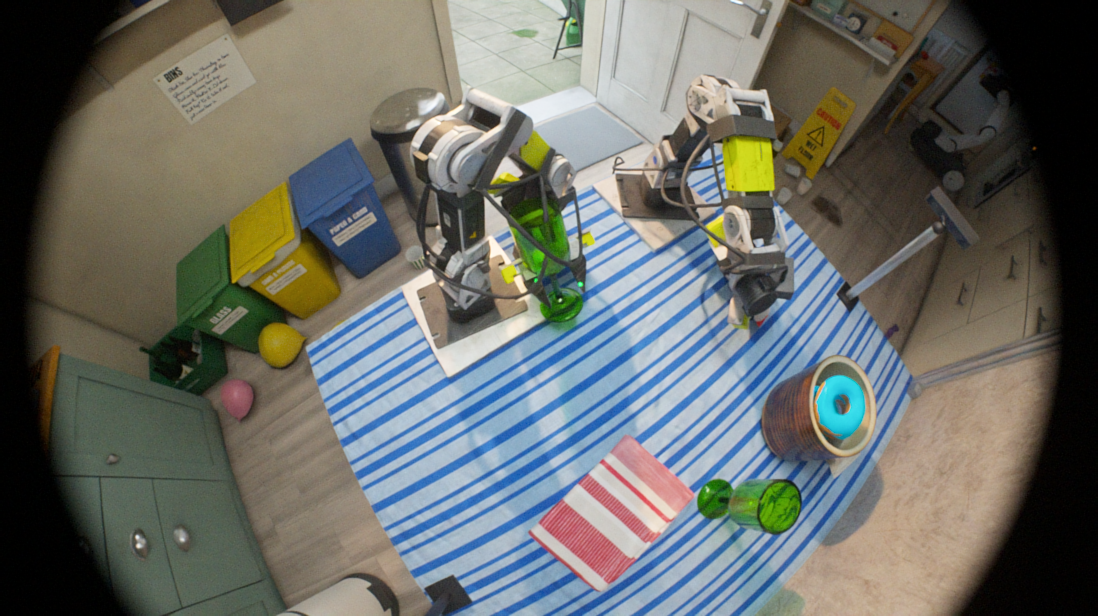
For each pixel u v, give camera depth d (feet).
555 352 2.080
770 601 1.351
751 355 2.046
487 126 1.381
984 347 2.415
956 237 1.190
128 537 1.615
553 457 1.828
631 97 5.788
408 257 4.841
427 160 1.139
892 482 1.377
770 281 1.443
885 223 5.602
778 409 1.659
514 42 8.160
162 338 3.824
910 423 1.634
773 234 1.468
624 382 2.000
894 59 3.472
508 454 1.835
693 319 2.157
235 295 3.416
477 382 2.006
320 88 3.430
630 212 2.416
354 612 2.450
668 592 1.460
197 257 3.336
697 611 1.390
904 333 4.469
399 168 4.184
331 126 3.978
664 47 4.404
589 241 1.967
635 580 1.507
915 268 5.097
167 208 2.953
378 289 4.894
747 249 1.388
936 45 5.702
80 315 2.680
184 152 2.698
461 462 1.812
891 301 4.757
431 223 5.257
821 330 2.104
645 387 1.984
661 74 4.843
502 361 2.059
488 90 6.974
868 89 4.384
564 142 6.113
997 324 2.410
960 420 1.215
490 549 1.602
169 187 2.813
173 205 2.997
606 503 1.683
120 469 1.877
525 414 1.930
